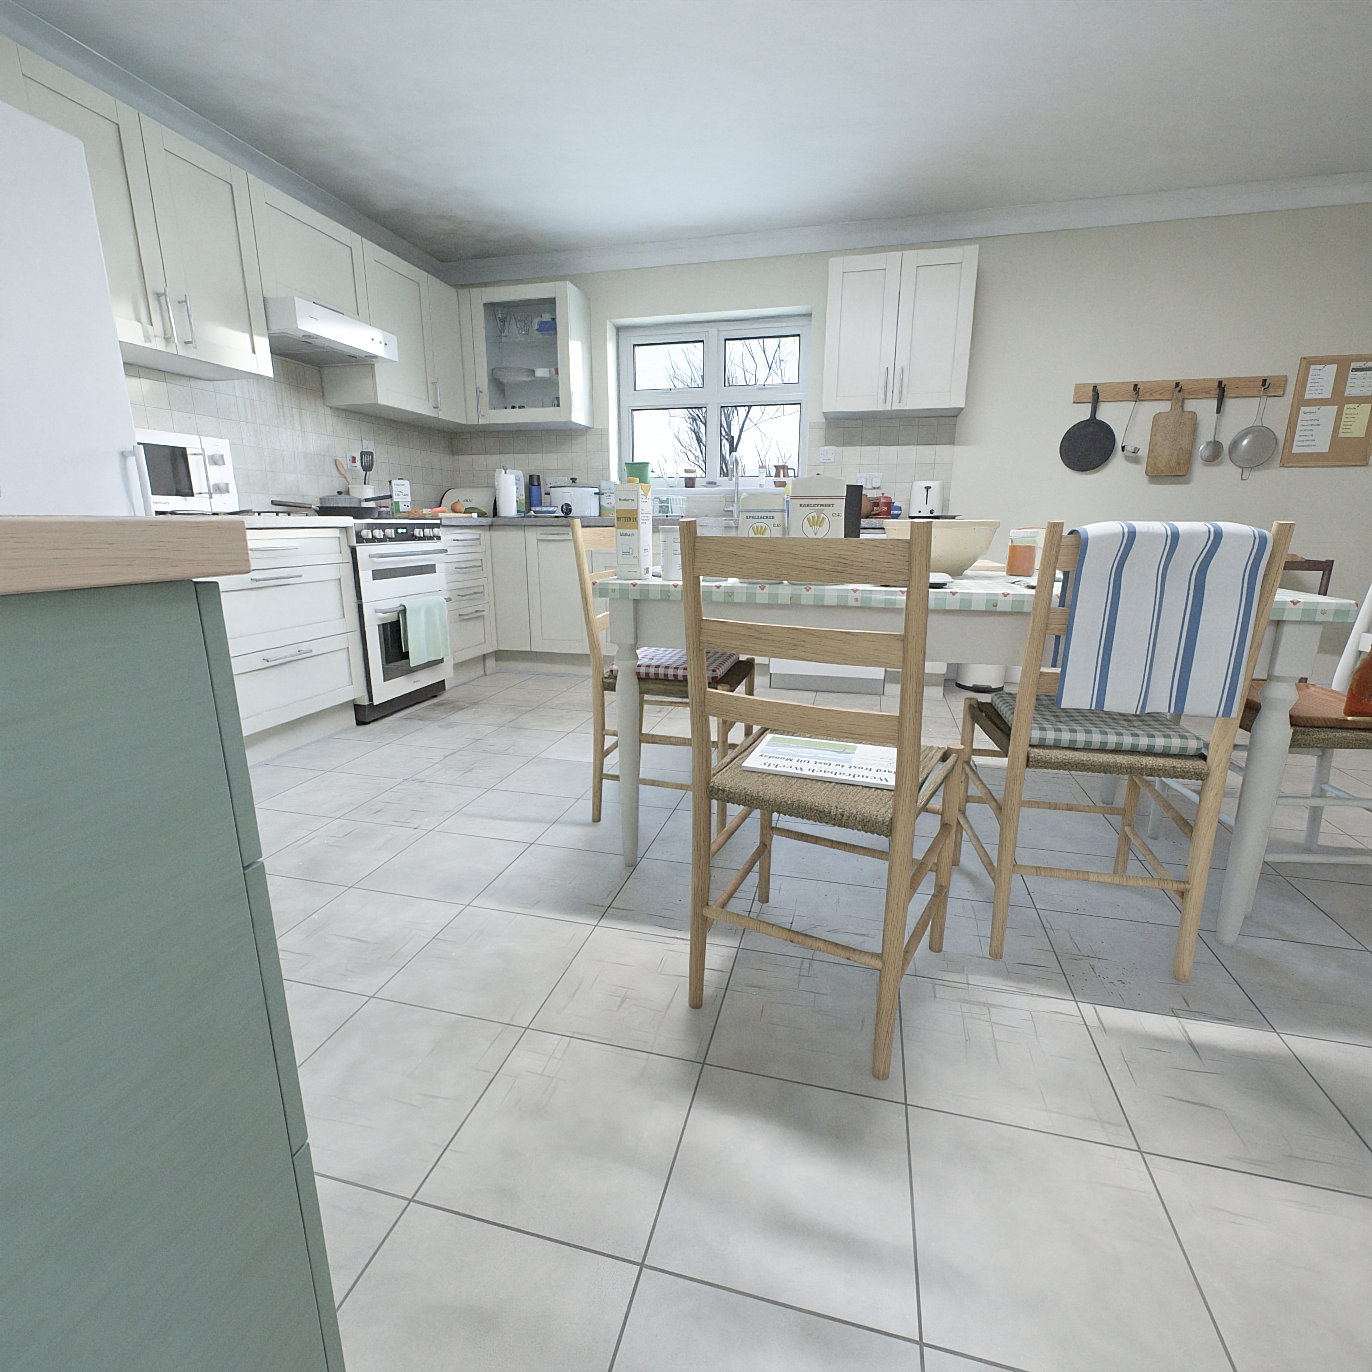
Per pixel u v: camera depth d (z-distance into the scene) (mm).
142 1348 445
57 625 373
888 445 3752
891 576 915
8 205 1590
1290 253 3152
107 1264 420
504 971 1380
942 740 2847
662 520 3542
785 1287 813
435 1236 869
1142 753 1327
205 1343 491
